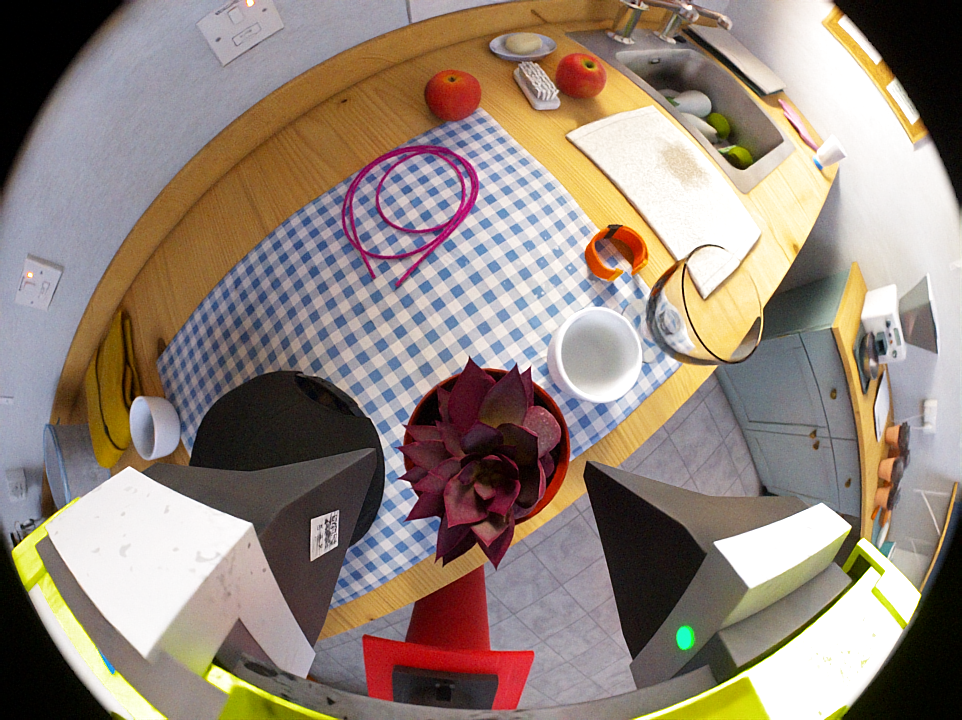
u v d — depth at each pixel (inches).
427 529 10.86
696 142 12.78
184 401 10.97
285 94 10.37
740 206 12.25
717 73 14.70
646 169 12.21
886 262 13.75
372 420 11.17
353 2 7.52
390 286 11.58
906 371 14.13
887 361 14.88
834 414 22.82
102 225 7.19
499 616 43.58
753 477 46.30
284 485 2.05
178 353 11.13
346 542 2.70
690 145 12.49
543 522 11.02
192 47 4.28
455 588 19.96
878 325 15.30
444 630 14.91
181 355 11.13
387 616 43.09
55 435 6.06
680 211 12.07
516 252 11.78
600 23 13.87
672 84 19.61
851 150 11.10
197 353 11.18
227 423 7.03
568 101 12.67
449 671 11.36
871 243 15.33
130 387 9.93
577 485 11.16
